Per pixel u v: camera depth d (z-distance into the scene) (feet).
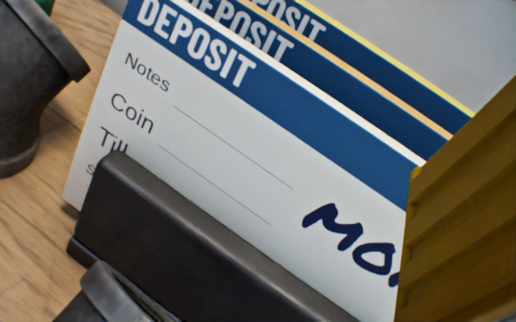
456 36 1.425
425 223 0.299
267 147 0.965
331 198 0.953
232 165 0.998
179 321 1.079
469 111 1.046
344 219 0.957
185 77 0.977
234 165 0.997
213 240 1.001
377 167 0.909
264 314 1.002
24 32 1.081
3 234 1.104
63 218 1.178
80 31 1.575
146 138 1.042
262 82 0.932
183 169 1.035
